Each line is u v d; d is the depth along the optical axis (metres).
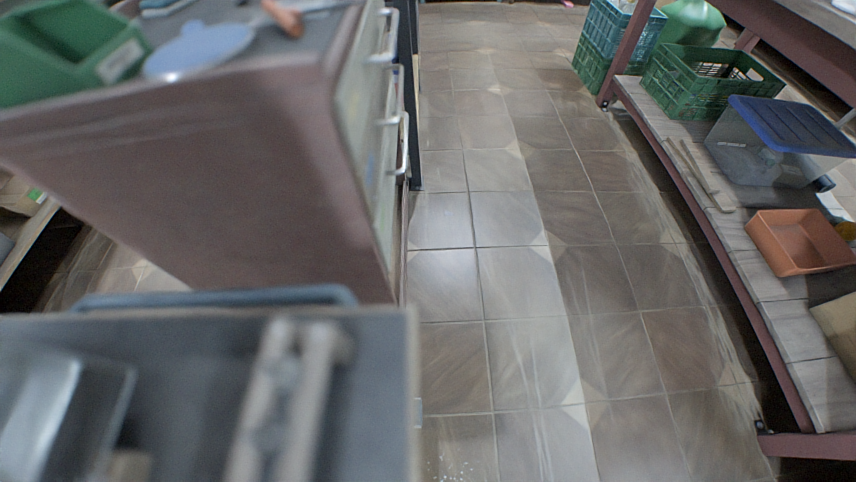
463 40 1.984
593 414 0.810
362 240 0.418
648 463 0.737
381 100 0.498
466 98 1.581
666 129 1.135
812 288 0.759
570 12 2.308
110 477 0.177
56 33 0.246
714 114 1.200
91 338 0.261
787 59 2.000
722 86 1.021
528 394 0.847
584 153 1.344
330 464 0.210
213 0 0.377
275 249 0.427
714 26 1.251
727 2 0.747
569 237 1.109
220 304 0.314
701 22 1.241
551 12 2.298
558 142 1.383
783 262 0.752
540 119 1.478
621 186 1.238
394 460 0.212
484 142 1.385
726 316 0.934
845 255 0.752
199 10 0.357
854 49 0.486
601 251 1.076
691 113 1.170
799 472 0.690
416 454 0.218
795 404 0.652
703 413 0.789
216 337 0.260
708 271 1.023
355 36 0.328
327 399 0.234
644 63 1.423
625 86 1.302
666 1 2.245
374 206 0.421
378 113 0.466
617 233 1.115
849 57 0.497
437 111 1.521
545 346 0.914
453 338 0.937
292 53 0.253
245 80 0.209
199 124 0.238
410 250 1.099
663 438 0.765
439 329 0.952
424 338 0.939
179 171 0.282
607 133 1.424
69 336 0.262
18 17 0.226
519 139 1.394
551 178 1.262
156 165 0.271
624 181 1.254
